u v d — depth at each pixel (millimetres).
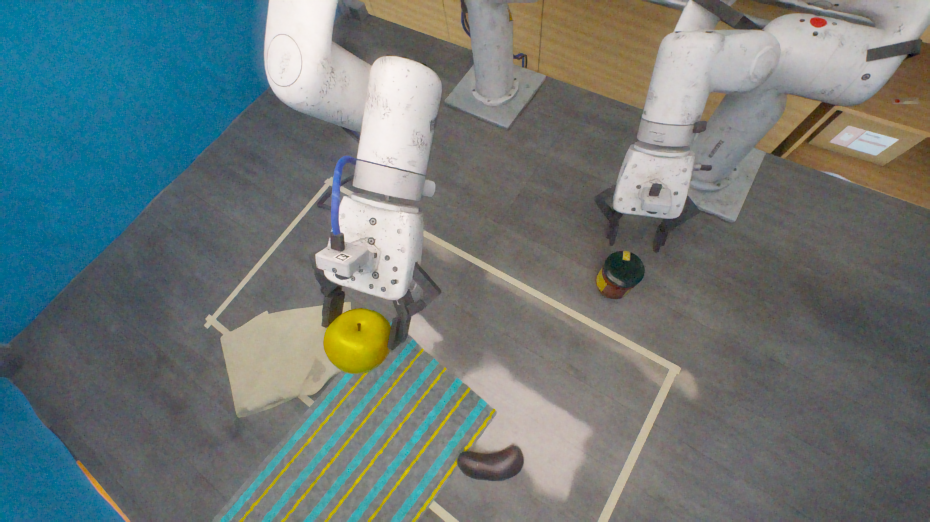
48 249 802
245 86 992
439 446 638
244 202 898
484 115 900
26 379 782
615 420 627
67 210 796
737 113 602
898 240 688
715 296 687
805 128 1540
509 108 899
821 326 647
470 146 885
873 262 678
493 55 794
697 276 705
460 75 979
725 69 446
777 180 762
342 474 639
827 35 481
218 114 969
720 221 742
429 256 785
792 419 599
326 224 846
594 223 771
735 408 614
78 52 702
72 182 782
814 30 485
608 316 695
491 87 873
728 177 751
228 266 833
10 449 641
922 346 618
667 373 646
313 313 763
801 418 598
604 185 803
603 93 1856
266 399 684
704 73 443
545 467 612
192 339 774
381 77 341
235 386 709
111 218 872
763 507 560
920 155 1574
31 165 718
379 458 642
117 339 793
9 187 706
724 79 455
